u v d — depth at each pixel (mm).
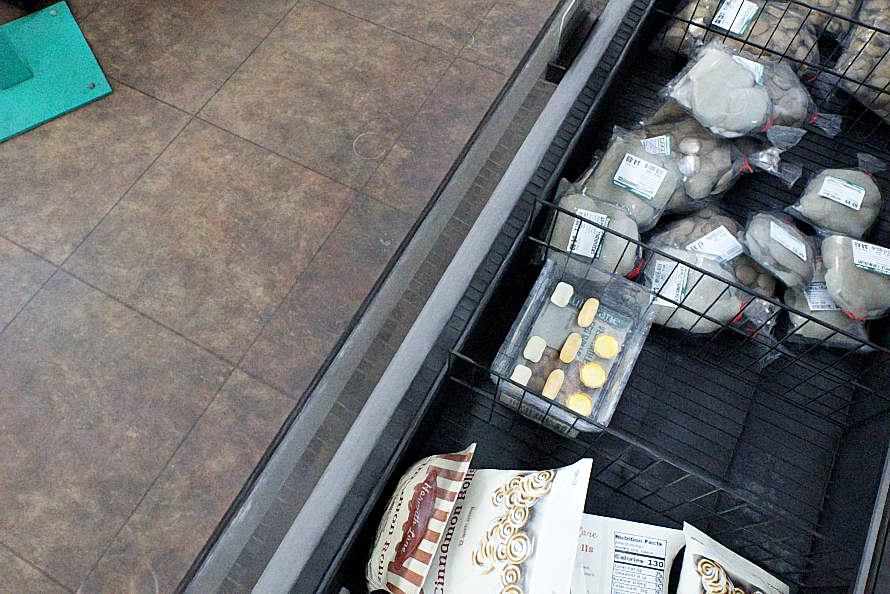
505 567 807
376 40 2141
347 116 2001
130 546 1463
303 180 1898
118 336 1687
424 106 2017
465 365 1160
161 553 1456
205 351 1667
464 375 1181
